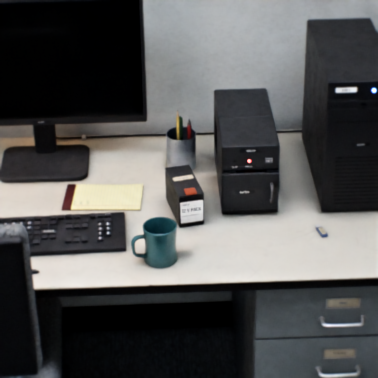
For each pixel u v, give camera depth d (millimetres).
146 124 3228
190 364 3451
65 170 2994
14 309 2384
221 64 3141
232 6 3054
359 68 2695
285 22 3085
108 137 3186
